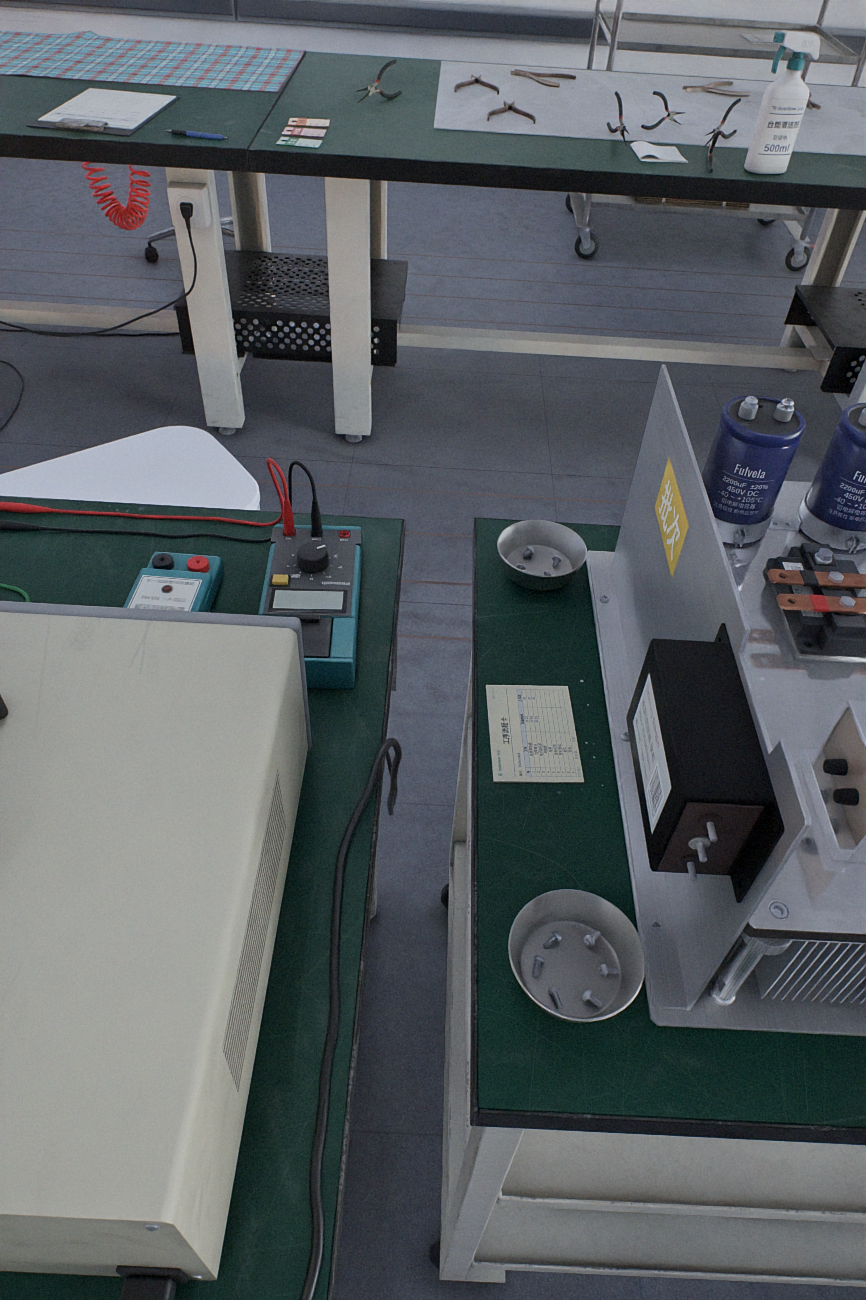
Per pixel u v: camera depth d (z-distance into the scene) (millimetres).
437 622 1978
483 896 624
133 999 413
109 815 484
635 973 562
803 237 3413
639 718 536
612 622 815
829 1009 568
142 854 467
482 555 896
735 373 2891
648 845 499
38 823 478
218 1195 440
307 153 1791
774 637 648
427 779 1669
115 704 540
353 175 1818
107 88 2056
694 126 2058
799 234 3464
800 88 1725
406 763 1694
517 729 732
